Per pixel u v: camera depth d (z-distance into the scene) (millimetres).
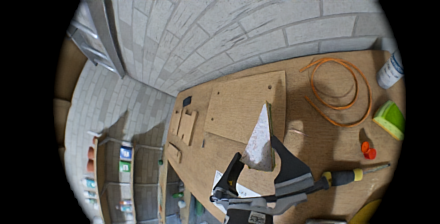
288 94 246
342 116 132
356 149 88
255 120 272
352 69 124
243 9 175
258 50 296
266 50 286
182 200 952
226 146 329
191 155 447
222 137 354
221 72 476
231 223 52
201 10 187
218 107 396
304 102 209
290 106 233
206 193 308
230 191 110
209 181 321
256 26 213
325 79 180
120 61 426
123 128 637
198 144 435
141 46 312
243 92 335
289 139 209
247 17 194
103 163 361
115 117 572
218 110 390
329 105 158
